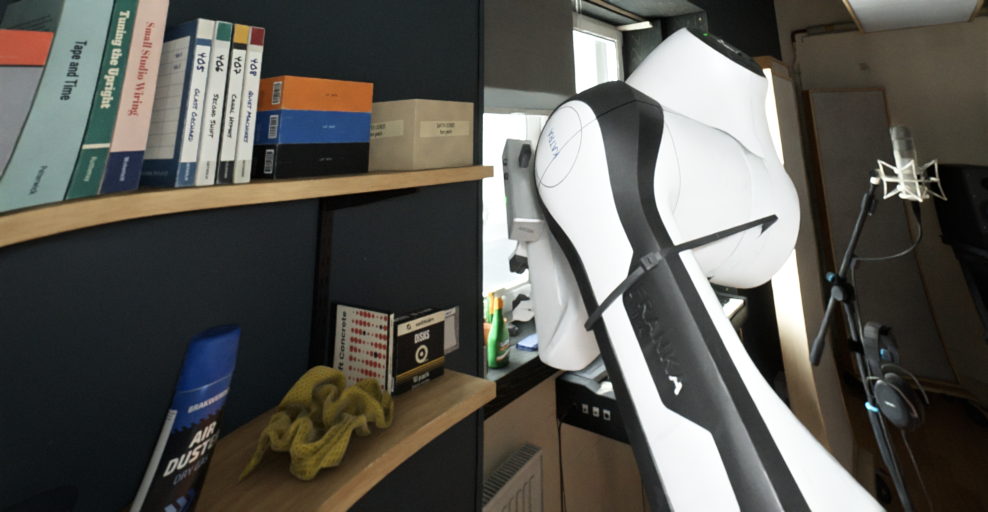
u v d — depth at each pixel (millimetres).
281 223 904
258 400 838
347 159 796
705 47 393
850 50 4593
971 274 3153
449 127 932
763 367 2944
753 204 325
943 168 3453
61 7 556
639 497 2357
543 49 2200
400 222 1107
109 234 721
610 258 267
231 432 796
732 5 3709
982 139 4012
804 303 2710
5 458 675
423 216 1160
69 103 546
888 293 3829
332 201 957
